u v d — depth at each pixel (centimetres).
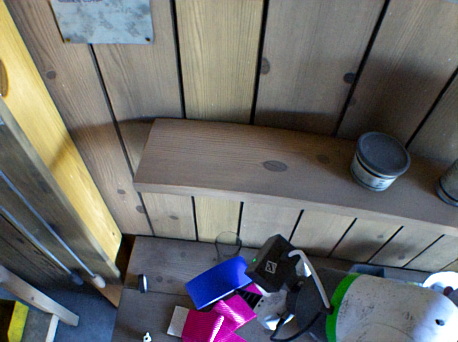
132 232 101.5
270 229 89.4
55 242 76.1
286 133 53.4
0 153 44.0
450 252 84.7
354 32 34.9
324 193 48.4
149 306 93.0
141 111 54.1
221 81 46.4
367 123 49.3
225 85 47.1
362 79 41.5
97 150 65.2
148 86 48.5
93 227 79.9
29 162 46.0
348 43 36.6
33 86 44.8
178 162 50.4
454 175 44.5
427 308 28.3
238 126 53.8
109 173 72.9
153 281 95.9
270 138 52.8
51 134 53.4
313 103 47.8
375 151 44.6
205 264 98.1
